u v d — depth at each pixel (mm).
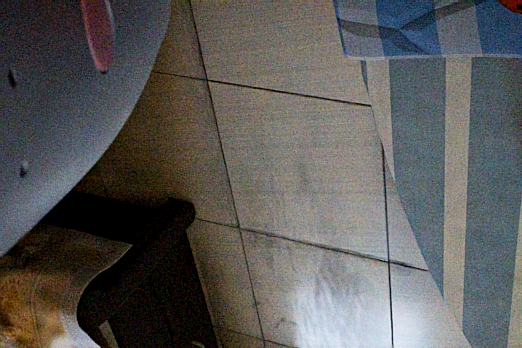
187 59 1734
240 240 2074
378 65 502
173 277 2096
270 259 2077
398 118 523
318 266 2019
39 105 76
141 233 1955
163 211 2012
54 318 1760
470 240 569
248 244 2072
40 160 78
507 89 477
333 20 1523
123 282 1854
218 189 1976
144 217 2119
